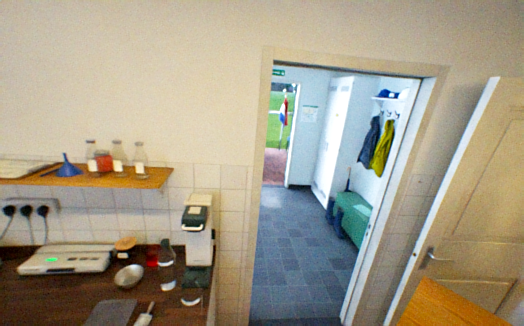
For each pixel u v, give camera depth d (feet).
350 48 3.488
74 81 3.302
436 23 3.484
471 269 4.714
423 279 4.061
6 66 3.176
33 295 3.482
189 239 3.882
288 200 13.452
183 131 3.715
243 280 5.072
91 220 4.154
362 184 11.474
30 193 3.859
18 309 3.283
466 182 3.907
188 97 3.527
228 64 3.407
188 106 3.577
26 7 2.967
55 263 3.788
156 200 4.131
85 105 3.431
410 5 3.358
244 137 3.852
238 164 4.024
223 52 3.341
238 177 4.117
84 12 3.025
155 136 3.701
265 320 6.320
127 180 3.274
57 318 3.185
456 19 3.494
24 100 3.341
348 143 11.367
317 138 14.090
